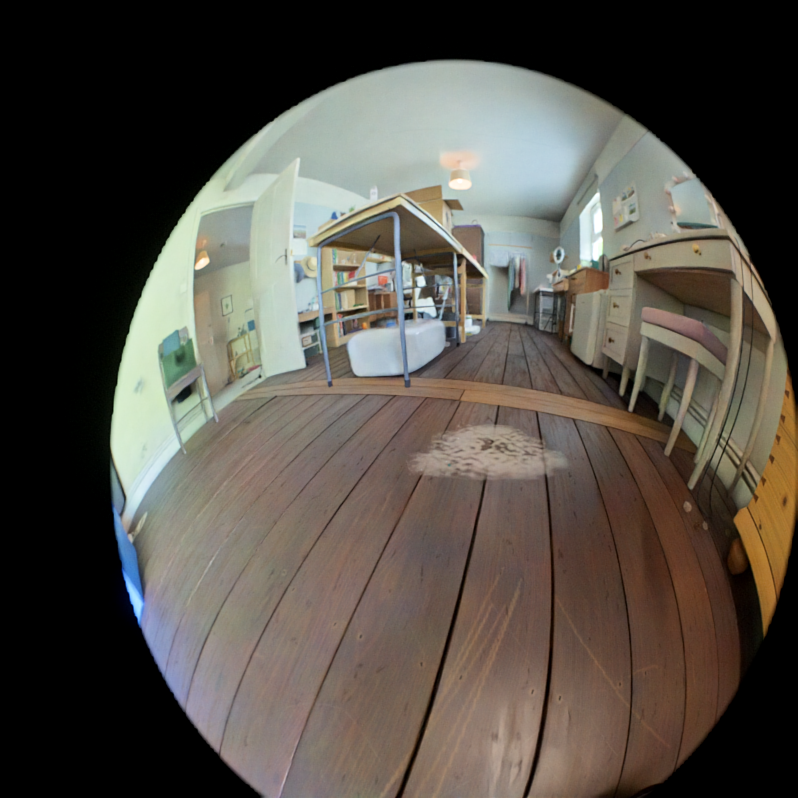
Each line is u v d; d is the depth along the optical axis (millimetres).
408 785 79
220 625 150
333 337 2426
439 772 98
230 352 2495
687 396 386
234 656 127
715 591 150
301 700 132
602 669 167
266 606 218
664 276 391
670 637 152
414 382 943
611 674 157
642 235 657
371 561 312
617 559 289
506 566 308
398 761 104
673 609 184
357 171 1226
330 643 207
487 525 368
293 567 284
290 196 617
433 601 269
